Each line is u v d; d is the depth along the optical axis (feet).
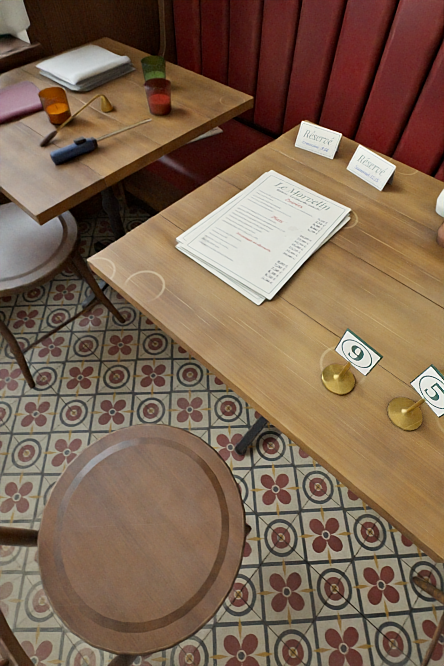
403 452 1.488
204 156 4.281
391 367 1.704
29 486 3.657
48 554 2.070
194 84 3.278
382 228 2.231
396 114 3.437
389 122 3.532
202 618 1.917
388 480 1.428
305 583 3.233
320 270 2.033
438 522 1.344
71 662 2.898
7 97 3.121
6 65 3.713
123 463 2.361
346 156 2.659
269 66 4.038
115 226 4.300
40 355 4.490
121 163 2.578
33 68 3.486
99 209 5.952
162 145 2.714
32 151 2.664
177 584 2.002
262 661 2.924
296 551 3.374
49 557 2.061
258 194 2.358
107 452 2.397
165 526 2.163
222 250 2.076
